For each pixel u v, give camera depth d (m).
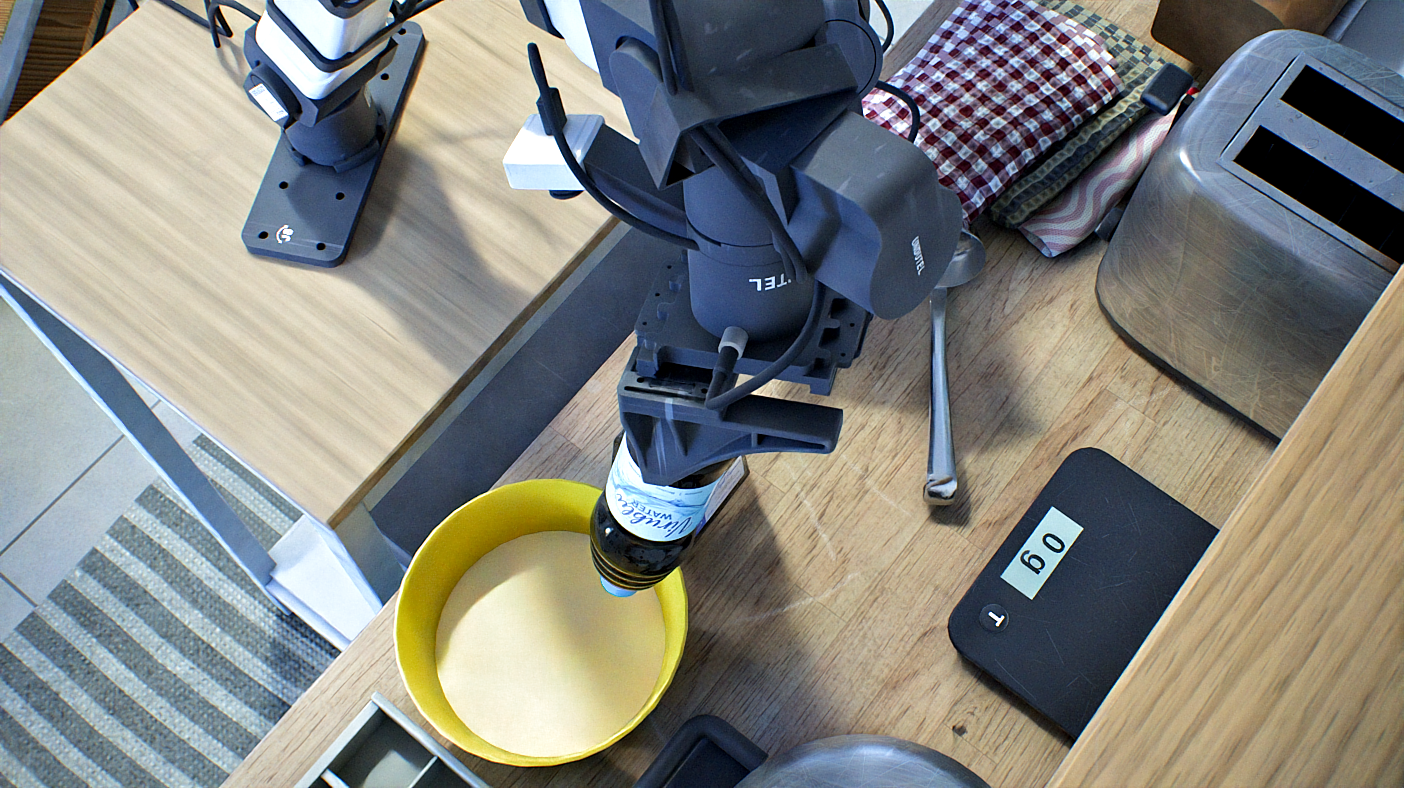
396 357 1.051
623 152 0.693
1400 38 1.188
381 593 1.143
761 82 0.598
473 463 1.766
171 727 1.886
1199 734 0.445
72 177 1.104
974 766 0.986
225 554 1.977
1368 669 0.453
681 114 0.576
